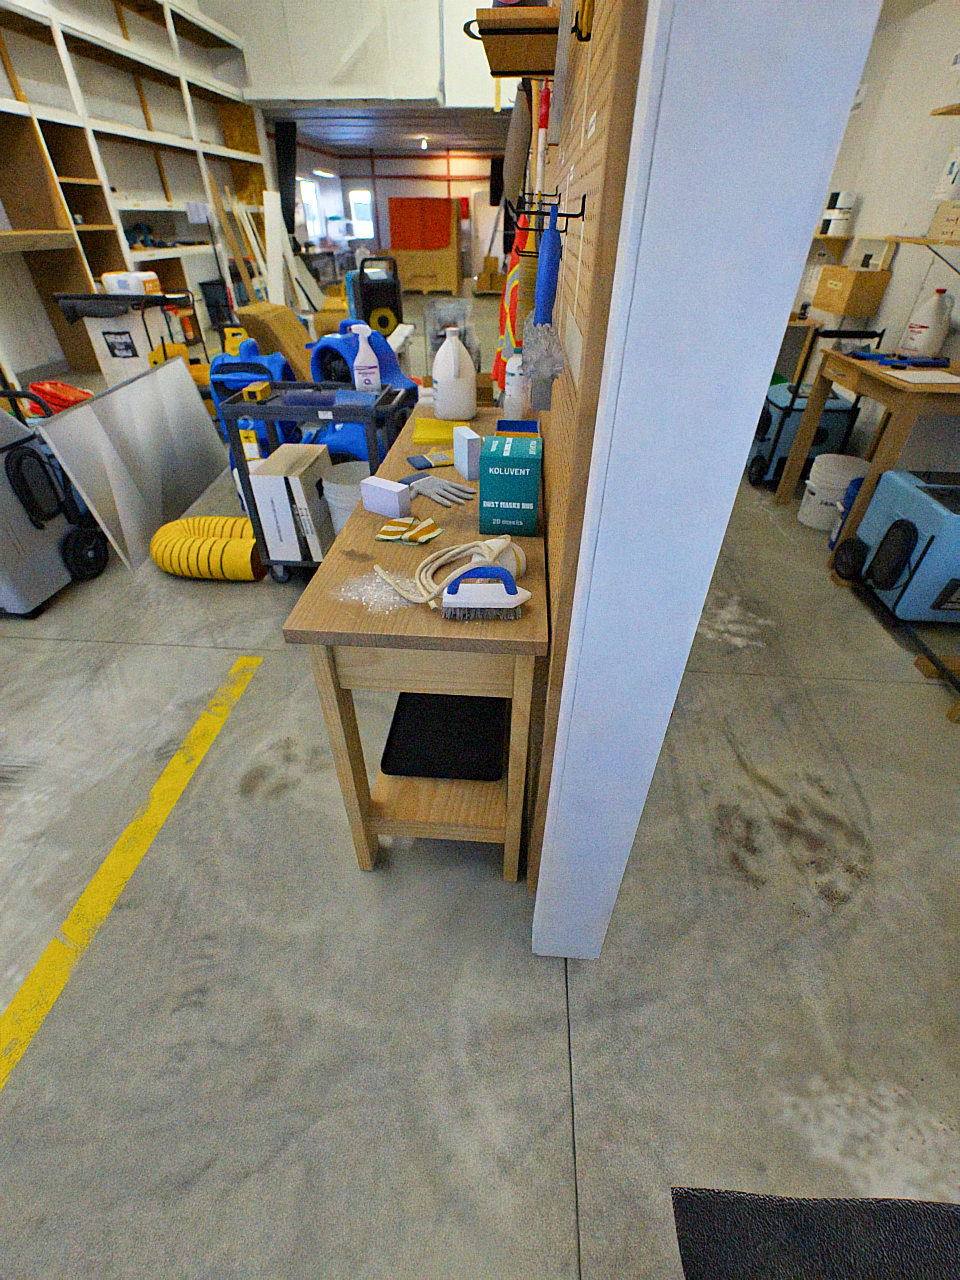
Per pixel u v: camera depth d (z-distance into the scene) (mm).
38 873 1529
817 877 1529
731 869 1547
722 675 2203
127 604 2587
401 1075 1173
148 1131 1099
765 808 1707
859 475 3017
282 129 9559
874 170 3525
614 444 608
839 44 418
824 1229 993
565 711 863
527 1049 1210
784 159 459
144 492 2990
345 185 15314
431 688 1138
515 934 1404
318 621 1030
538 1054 1203
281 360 3060
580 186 868
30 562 2425
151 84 7608
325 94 8607
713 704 2072
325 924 1422
